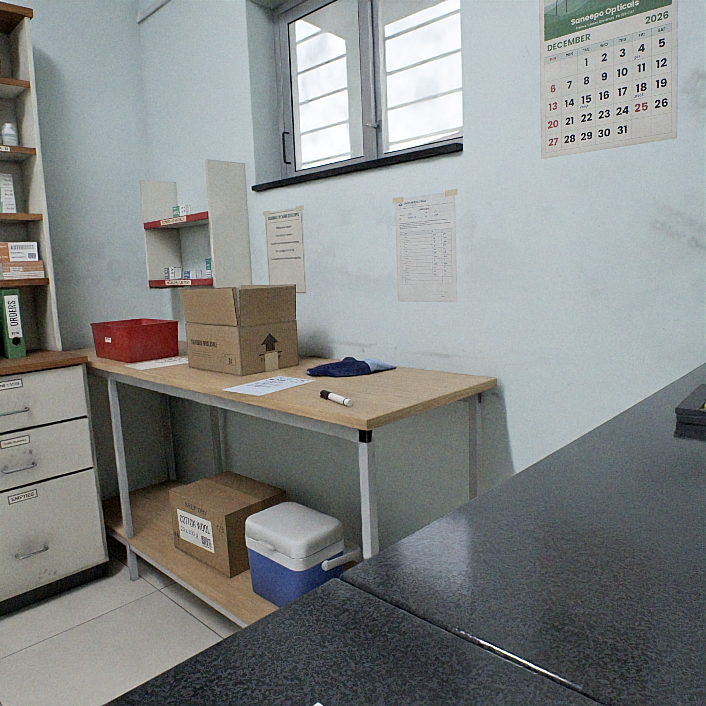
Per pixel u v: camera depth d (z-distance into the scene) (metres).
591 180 1.279
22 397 1.917
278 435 2.223
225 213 2.097
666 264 1.195
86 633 1.866
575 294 1.341
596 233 1.288
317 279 1.951
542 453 1.455
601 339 1.312
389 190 1.685
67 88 2.363
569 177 1.313
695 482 0.533
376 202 1.726
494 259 1.477
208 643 1.801
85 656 1.749
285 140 2.159
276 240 2.074
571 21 1.258
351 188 1.788
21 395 1.914
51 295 2.171
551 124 1.324
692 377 0.991
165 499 2.532
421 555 0.424
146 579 2.200
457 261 1.555
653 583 0.371
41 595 2.066
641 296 1.239
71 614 1.976
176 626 1.895
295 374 1.658
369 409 1.218
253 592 1.767
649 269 1.220
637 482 0.541
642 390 1.263
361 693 0.287
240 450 2.424
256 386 1.502
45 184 2.334
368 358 1.835
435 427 1.684
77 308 2.466
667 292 1.201
